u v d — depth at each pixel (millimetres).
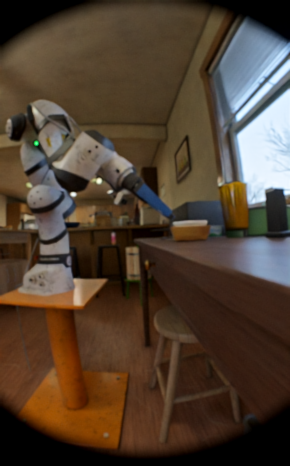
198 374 826
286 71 601
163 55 1415
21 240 1798
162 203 460
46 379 757
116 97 2000
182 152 2000
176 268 191
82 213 7459
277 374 86
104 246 2327
